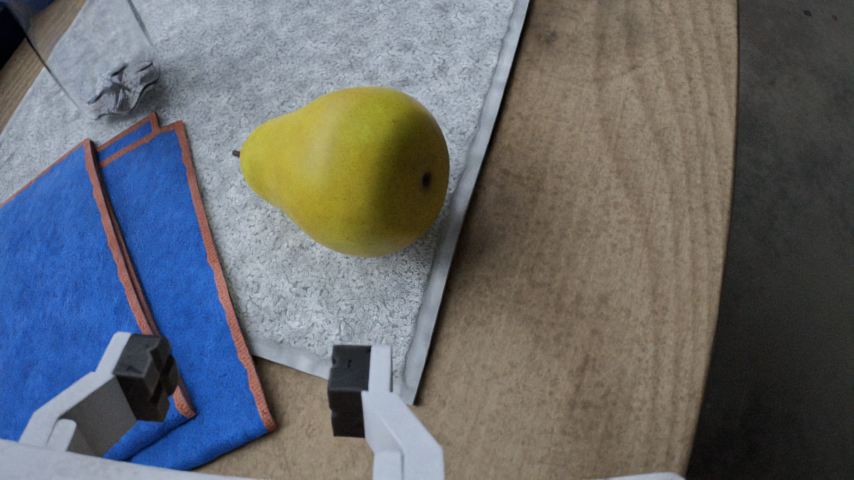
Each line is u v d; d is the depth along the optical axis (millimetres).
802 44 1161
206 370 227
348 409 130
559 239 245
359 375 131
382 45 298
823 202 983
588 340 225
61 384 225
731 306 920
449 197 254
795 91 1103
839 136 1044
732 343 892
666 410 209
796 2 1225
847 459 774
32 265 251
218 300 237
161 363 136
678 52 284
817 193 993
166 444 215
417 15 305
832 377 839
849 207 972
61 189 269
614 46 289
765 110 1086
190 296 239
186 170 271
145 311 236
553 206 252
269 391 227
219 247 254
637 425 208
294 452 216
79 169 273
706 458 816
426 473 107
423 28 300
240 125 284
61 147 295
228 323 232
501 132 271
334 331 232
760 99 1099
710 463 812
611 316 228
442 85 281
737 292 929
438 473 107
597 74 281
